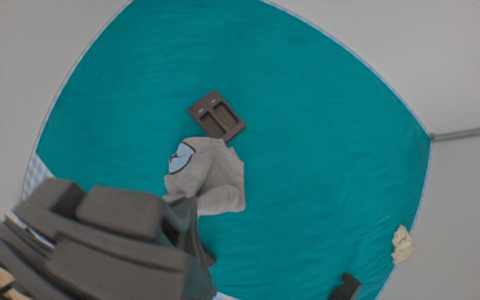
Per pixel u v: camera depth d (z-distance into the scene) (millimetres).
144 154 276
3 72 116
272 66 308
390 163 310
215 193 169
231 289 261
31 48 154
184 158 261
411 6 135
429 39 155
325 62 320
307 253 277
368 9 209
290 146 294
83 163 265
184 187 138
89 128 272
